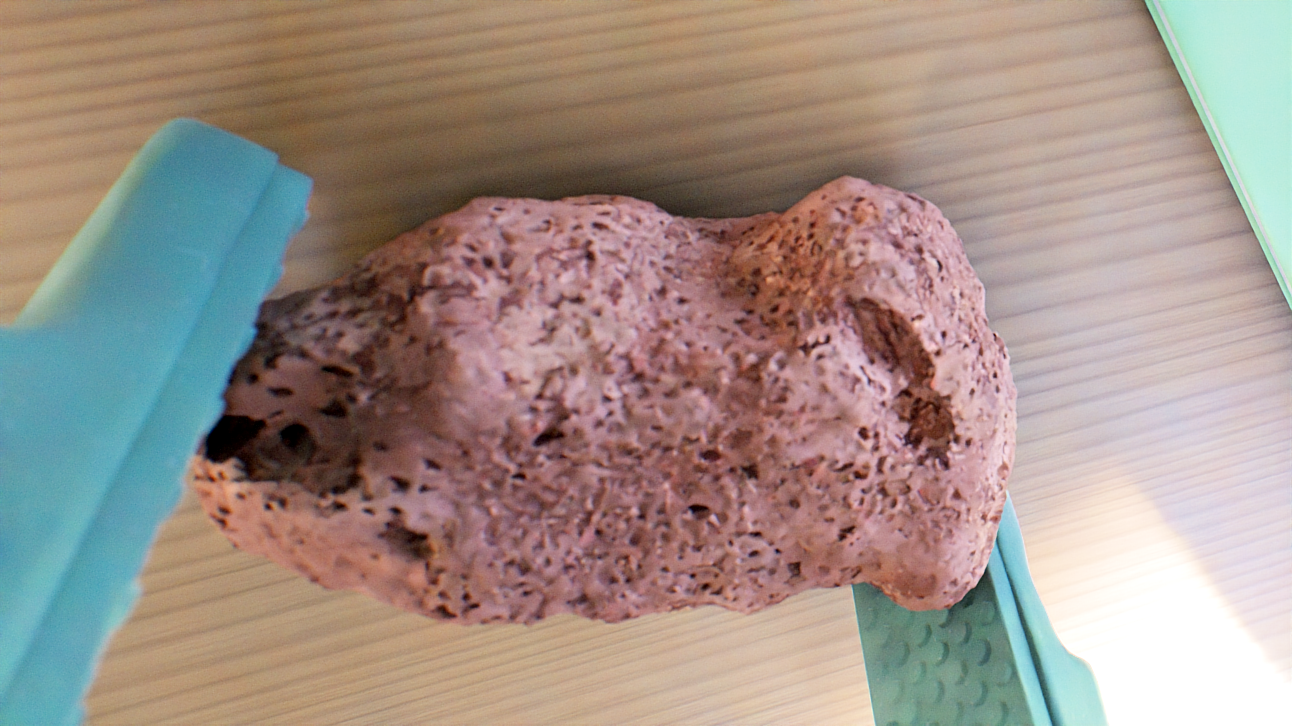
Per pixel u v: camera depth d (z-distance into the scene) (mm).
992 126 136
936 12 125
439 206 119
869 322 111
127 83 103
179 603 134
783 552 116
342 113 110
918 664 134
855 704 188
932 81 130
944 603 127
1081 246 150
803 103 126
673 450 104
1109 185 146
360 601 143
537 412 96
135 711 141
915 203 118
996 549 140
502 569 102
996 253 146
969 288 120
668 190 126
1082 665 134
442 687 155
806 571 118
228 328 80
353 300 97
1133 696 215
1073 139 140
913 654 136
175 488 69
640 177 124
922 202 120
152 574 131
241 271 85
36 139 103
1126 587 195
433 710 157
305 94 108
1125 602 197
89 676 59
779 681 178
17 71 99
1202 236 156
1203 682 220
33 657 57
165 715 143
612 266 103
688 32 117
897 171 135
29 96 101
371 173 114
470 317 94
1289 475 193
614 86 118
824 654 178
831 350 105
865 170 133
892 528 118
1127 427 173
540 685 161
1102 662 205
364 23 107
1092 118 140
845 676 183
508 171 119
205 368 77
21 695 56
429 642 150
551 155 120
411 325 93
